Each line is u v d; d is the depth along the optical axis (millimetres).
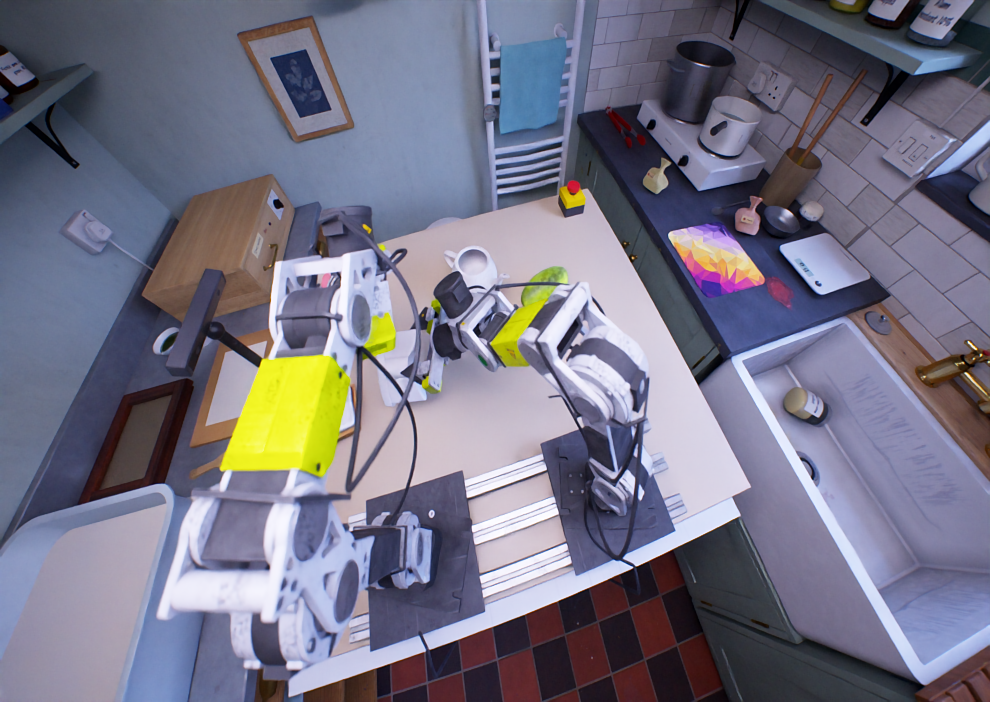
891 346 703
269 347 864
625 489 385
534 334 301
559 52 983
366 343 308
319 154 1113
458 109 1136
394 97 1045
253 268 886
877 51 570
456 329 453
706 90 956
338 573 207
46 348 686
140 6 704
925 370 650
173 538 530
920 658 448
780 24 880
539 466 564
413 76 1012
